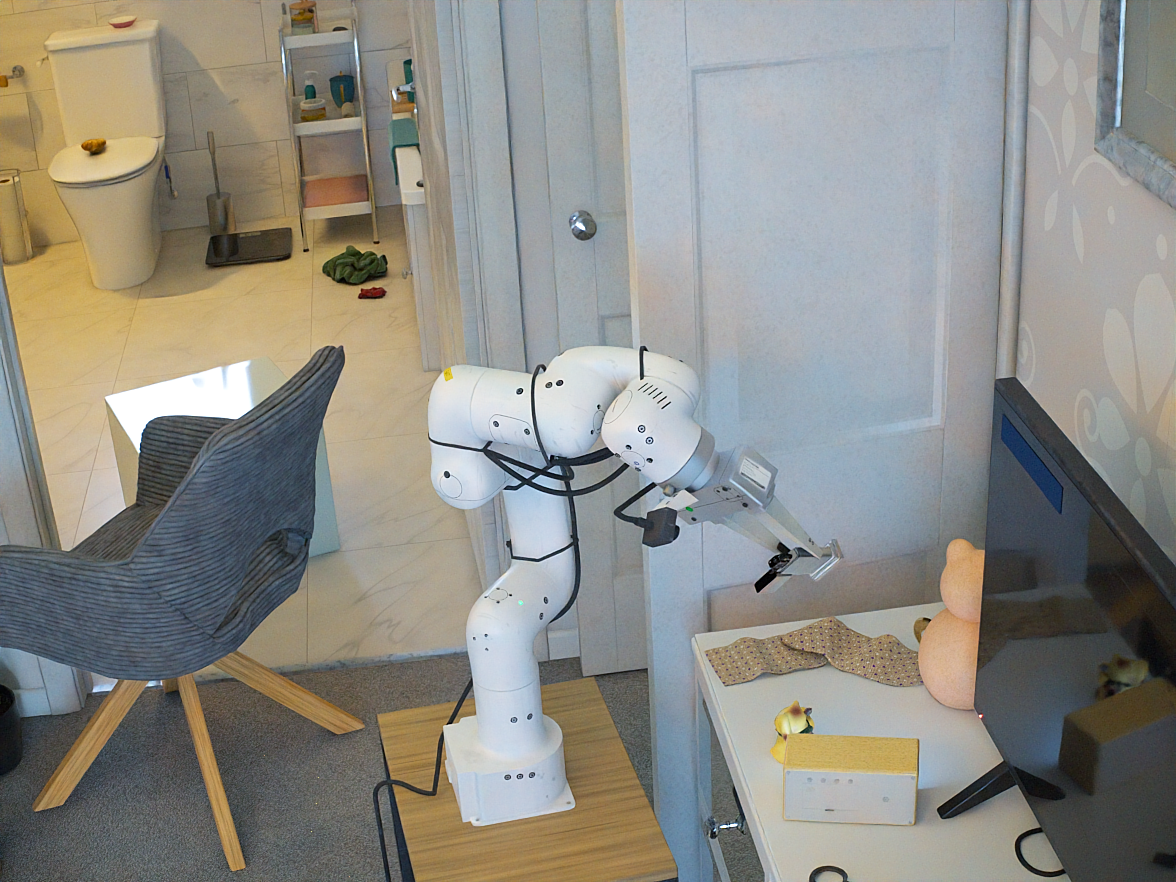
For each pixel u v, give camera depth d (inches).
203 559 111.57
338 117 236.82
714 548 91.48
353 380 197.21
